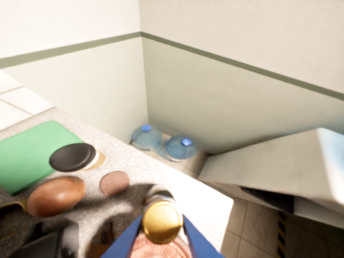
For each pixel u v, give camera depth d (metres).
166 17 0.370
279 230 0.905
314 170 0.327
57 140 0.286
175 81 0.582
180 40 0.409
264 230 0.894
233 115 0.594
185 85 0.573
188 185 0.270
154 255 0.140
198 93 0.578
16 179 0.227
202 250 0.086
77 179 0.216
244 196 0.709
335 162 0.311
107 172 0.265
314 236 0.911
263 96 0.439
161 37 0.430
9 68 0.245
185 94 0.627
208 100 0.587
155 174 0.276
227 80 0.452
